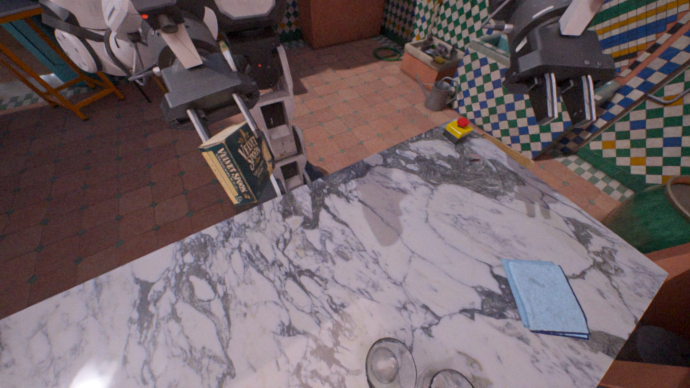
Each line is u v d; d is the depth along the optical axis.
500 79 1.732
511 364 0.444
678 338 0.835
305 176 1.216
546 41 0.270
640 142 1.541
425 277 0.537
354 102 2.211
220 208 1.446
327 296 0.504
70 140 1.751
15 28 1.753
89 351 0.429
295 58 2.713
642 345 0.819
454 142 0.817
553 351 0.459
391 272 0.541
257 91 0.311
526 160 1.567
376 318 0.482
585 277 0.552
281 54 0.656
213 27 0.363
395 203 0.660
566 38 0.271
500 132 1.903
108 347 0.434
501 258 0.573
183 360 0.427
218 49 0.306
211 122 0.313
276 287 0.511
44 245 1.259
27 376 0.404
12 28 1.748
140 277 0.511
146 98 2.039
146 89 2.201
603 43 1.462
